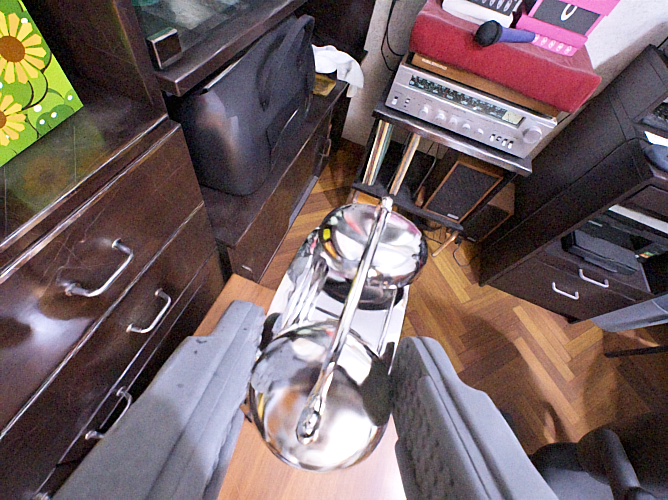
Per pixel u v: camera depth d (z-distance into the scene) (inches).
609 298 42.87
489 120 32.43
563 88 27.31
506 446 2.30
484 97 30.83
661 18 34.28
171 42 12.55
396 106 34.91
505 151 34.49
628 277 40.73
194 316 25.61
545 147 48.95
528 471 2.13
